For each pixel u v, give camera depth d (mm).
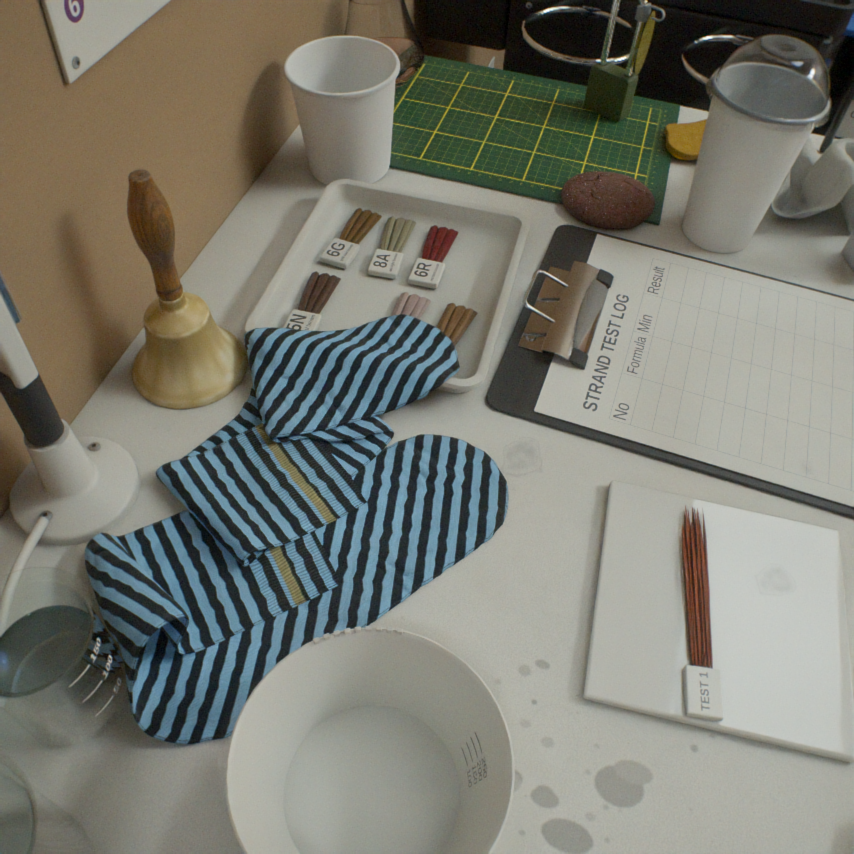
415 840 384
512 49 1052
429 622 460
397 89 828
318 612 459
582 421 554
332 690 410
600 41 1010
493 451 540
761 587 476
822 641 456
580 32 1009
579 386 575
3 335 384
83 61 448
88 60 452
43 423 437
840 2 957
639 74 1027
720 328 620
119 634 411
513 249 647
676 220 713
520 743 419
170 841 382
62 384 519
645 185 739
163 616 412
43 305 479
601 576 476
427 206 682
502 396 567
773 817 401
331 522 497
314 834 384
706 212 662
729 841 393
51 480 469
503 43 1057
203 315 532
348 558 481
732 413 565
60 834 381
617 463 538
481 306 625
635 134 795
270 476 511
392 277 637
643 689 434
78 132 468
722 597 471
